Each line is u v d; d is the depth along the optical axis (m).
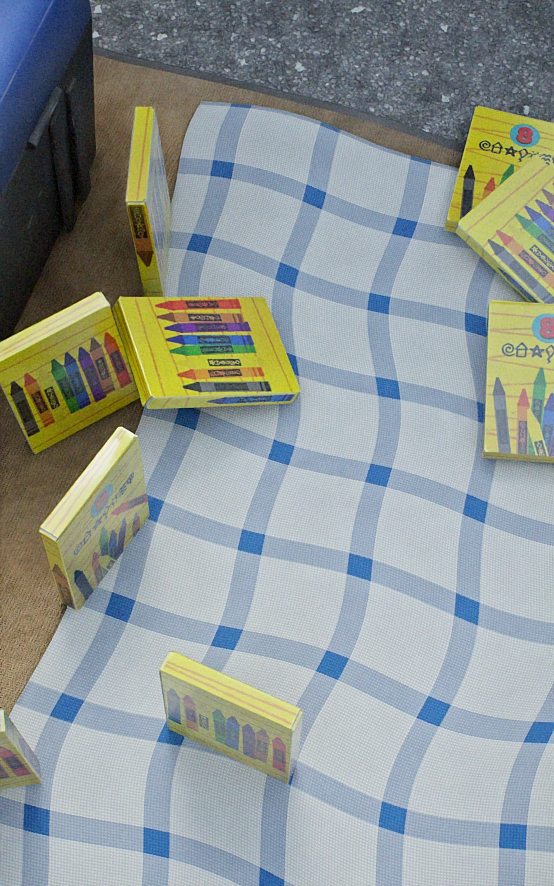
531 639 0.825
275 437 0.876
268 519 0.852
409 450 0.875
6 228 0.822
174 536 0.845
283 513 0.854
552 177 0.925
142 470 0.797
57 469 0.863
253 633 0.821
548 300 0.902
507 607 0.833
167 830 0.770
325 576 0.837
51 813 0.772
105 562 0.819
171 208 0.947
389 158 0.970
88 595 0.823
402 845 0.771
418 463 0.871
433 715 0.803
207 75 1.000
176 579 0.833
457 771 0.789
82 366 0.824
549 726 0.802
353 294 0.923
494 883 0.764
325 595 0.832
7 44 0.774
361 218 0.949
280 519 0.852
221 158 0.966
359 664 0.815
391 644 0.820
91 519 0.764
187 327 0.861
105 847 0.765
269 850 0.768
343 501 0.859
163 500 0.855
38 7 0.788
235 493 0.859
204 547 0.843
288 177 0.962
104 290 0.920
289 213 0.949
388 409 0.887
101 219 0.943
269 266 0.930
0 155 0.780
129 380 0.859
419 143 0.978
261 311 0.894
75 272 0.925
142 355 0.836
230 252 0.934
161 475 0.862
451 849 0.771
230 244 0.936
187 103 0.988
